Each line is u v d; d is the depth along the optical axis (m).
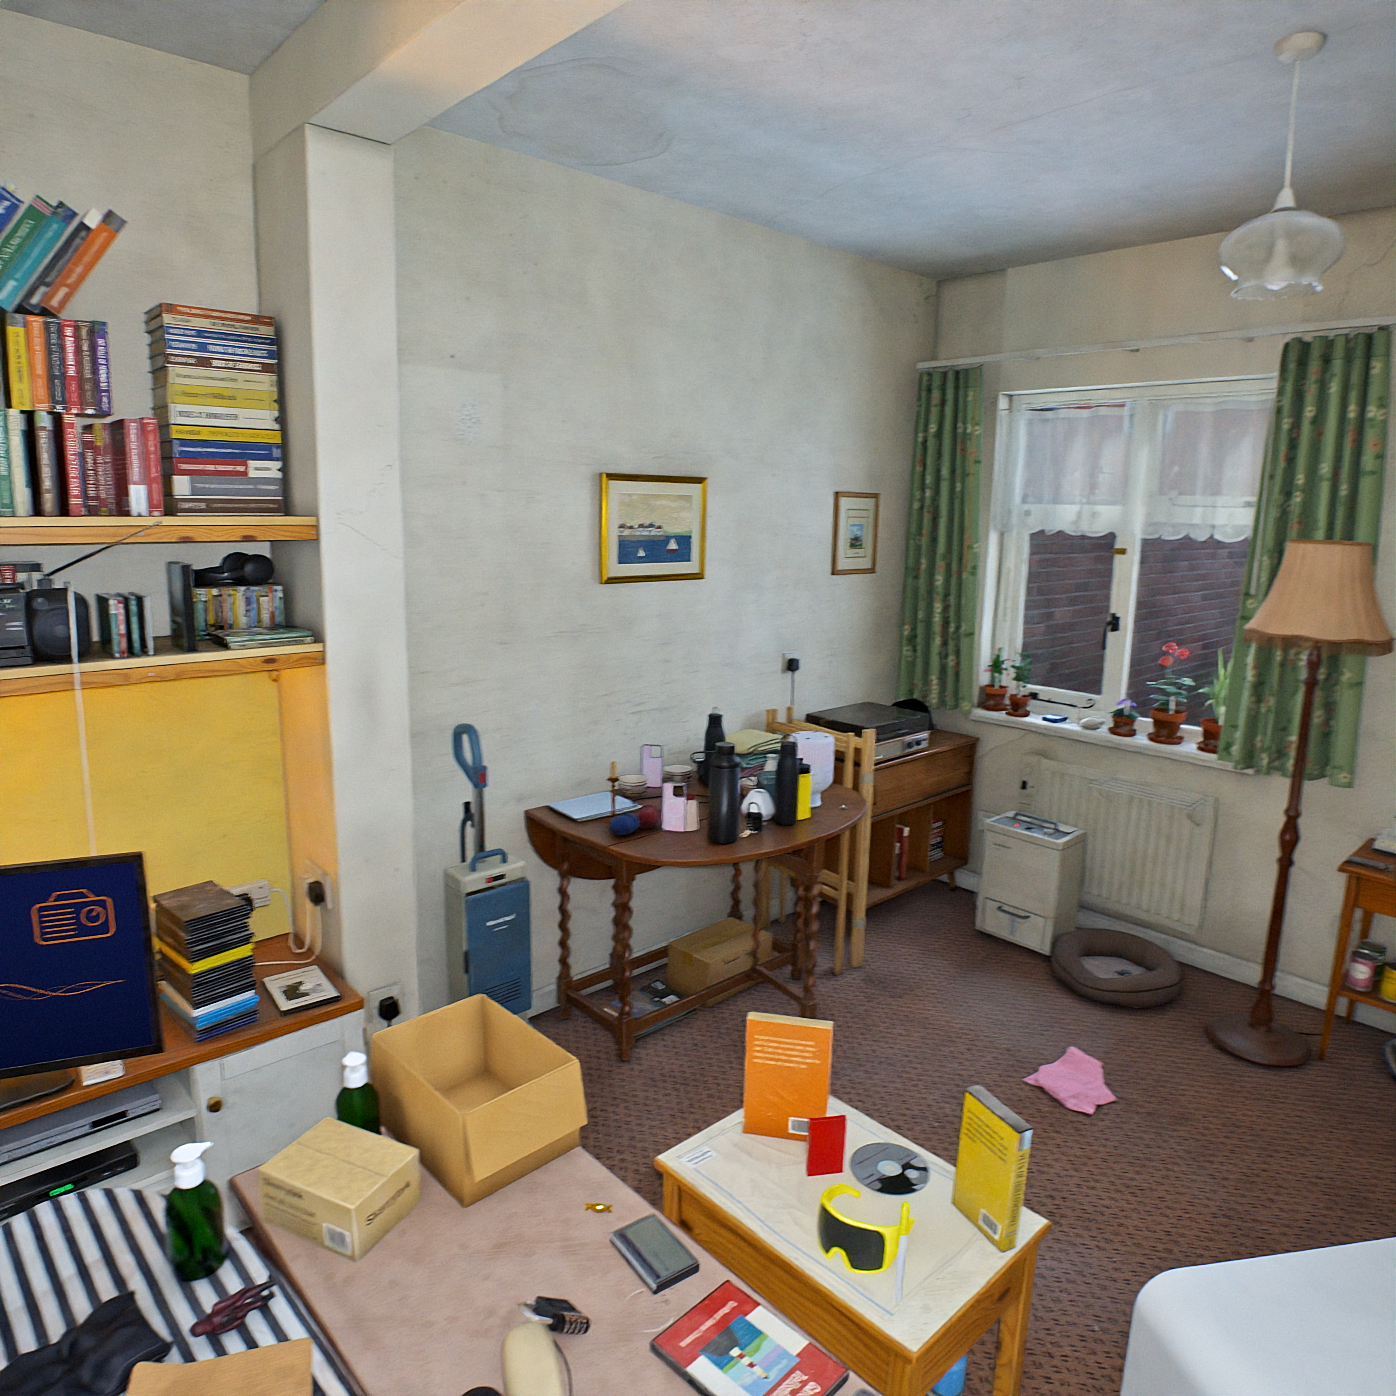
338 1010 2.208
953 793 4.126
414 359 2.591
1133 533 3.729
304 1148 1.308
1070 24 1.902
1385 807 3.101
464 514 2.764
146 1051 1.887
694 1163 1.424
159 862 2.333
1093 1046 3.054
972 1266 1.231
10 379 1.749
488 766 2.945
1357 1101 2.757
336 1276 1.191
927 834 4.108
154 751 2.290
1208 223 3.180
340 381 2.123
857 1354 1.188
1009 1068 2.928
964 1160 1.313
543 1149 1.407
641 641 3.290
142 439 1.912
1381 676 3.072
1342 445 2.998
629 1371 1.068
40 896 1.764
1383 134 2.367
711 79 2.211
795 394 3.628
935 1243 1.270
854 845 3.729
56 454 1.897
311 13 1.915
